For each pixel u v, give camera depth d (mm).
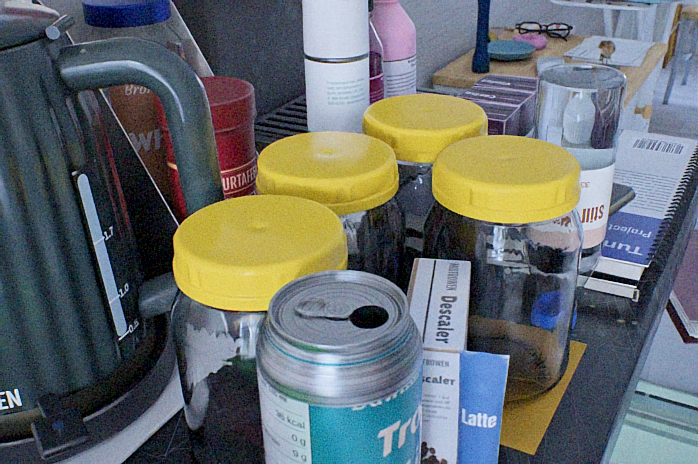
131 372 493
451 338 375
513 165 455
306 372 285
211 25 737
